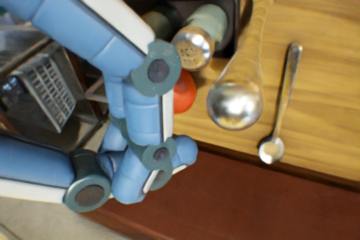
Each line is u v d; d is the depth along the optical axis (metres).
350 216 0.572
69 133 1.028
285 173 0.701
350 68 0.218
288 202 0.630
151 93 0.054
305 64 0.238
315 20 0.201
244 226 0.596
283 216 0.603
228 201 0.652
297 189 0.655
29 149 0.057
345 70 0.222
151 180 0.073
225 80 0.077
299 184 0.666
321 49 0.218
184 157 0.092
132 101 0.057
